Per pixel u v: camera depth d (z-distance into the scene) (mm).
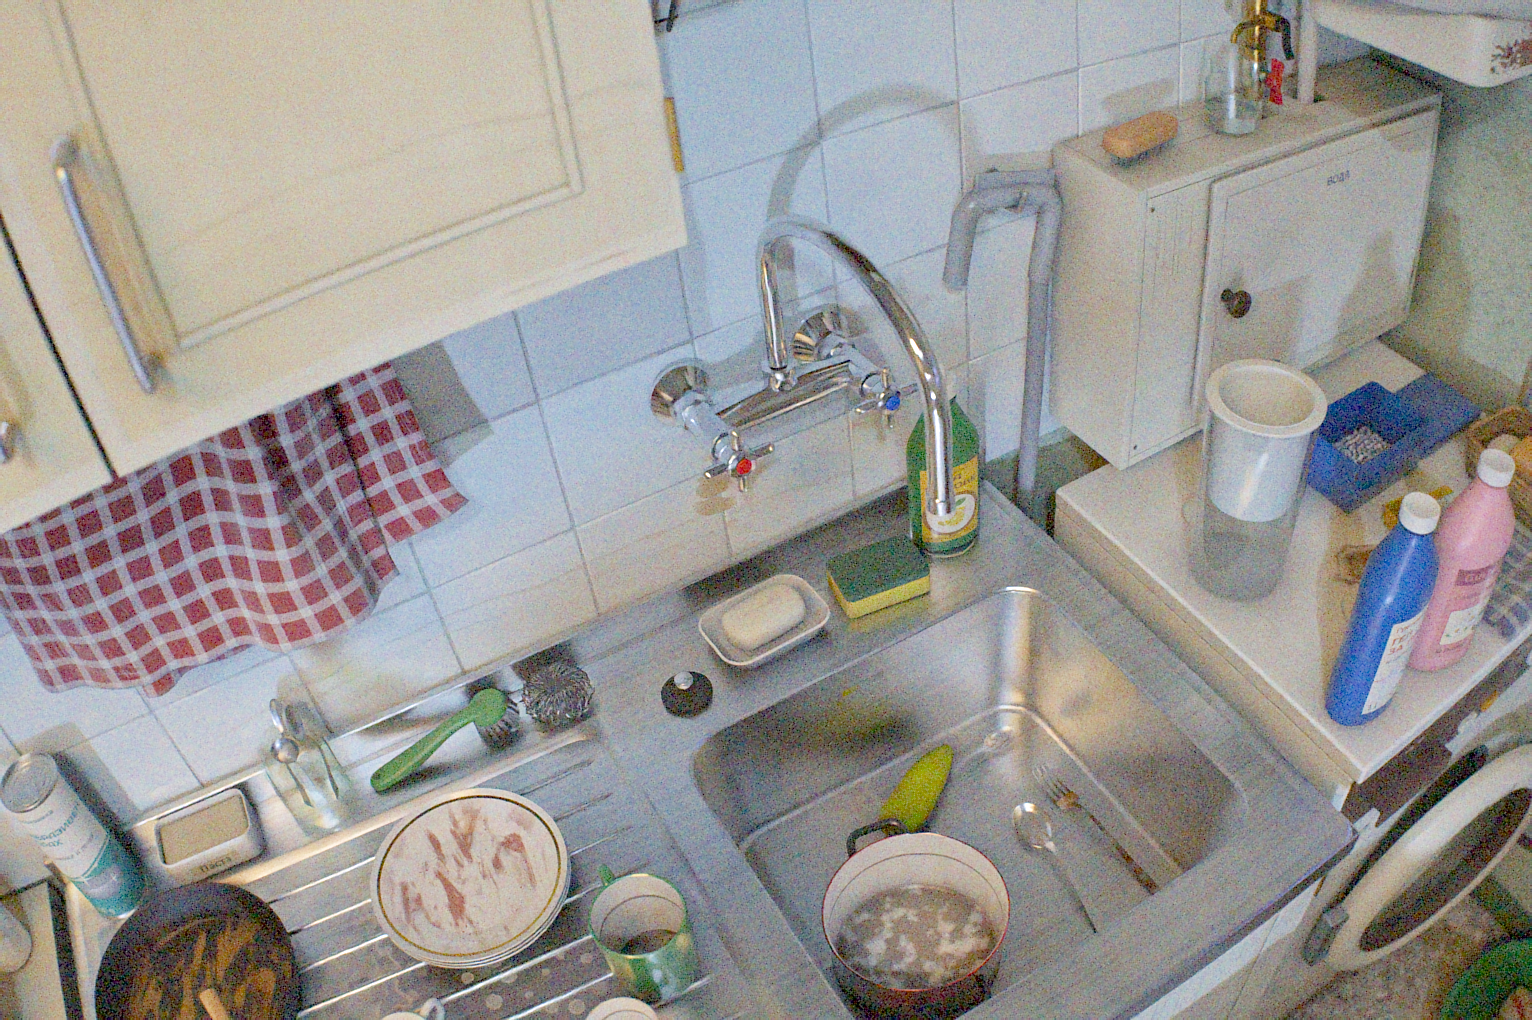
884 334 1223
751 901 1006
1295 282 1274
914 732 1308
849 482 1315
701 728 1161
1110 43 1151
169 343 554
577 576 1202
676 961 905
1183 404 1303
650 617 1254
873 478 1329
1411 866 1213
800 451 1255
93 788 1039
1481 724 1229
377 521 982
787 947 966
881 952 1129
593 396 1095
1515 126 1187
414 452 943
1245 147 1149
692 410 1086
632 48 596
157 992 959
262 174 536
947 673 1283
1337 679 1043
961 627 1256
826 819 1264
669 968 904
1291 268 1256
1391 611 952
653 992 924
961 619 1249
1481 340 1380
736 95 994
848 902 1148
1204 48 1216
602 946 888
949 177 1151
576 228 640
